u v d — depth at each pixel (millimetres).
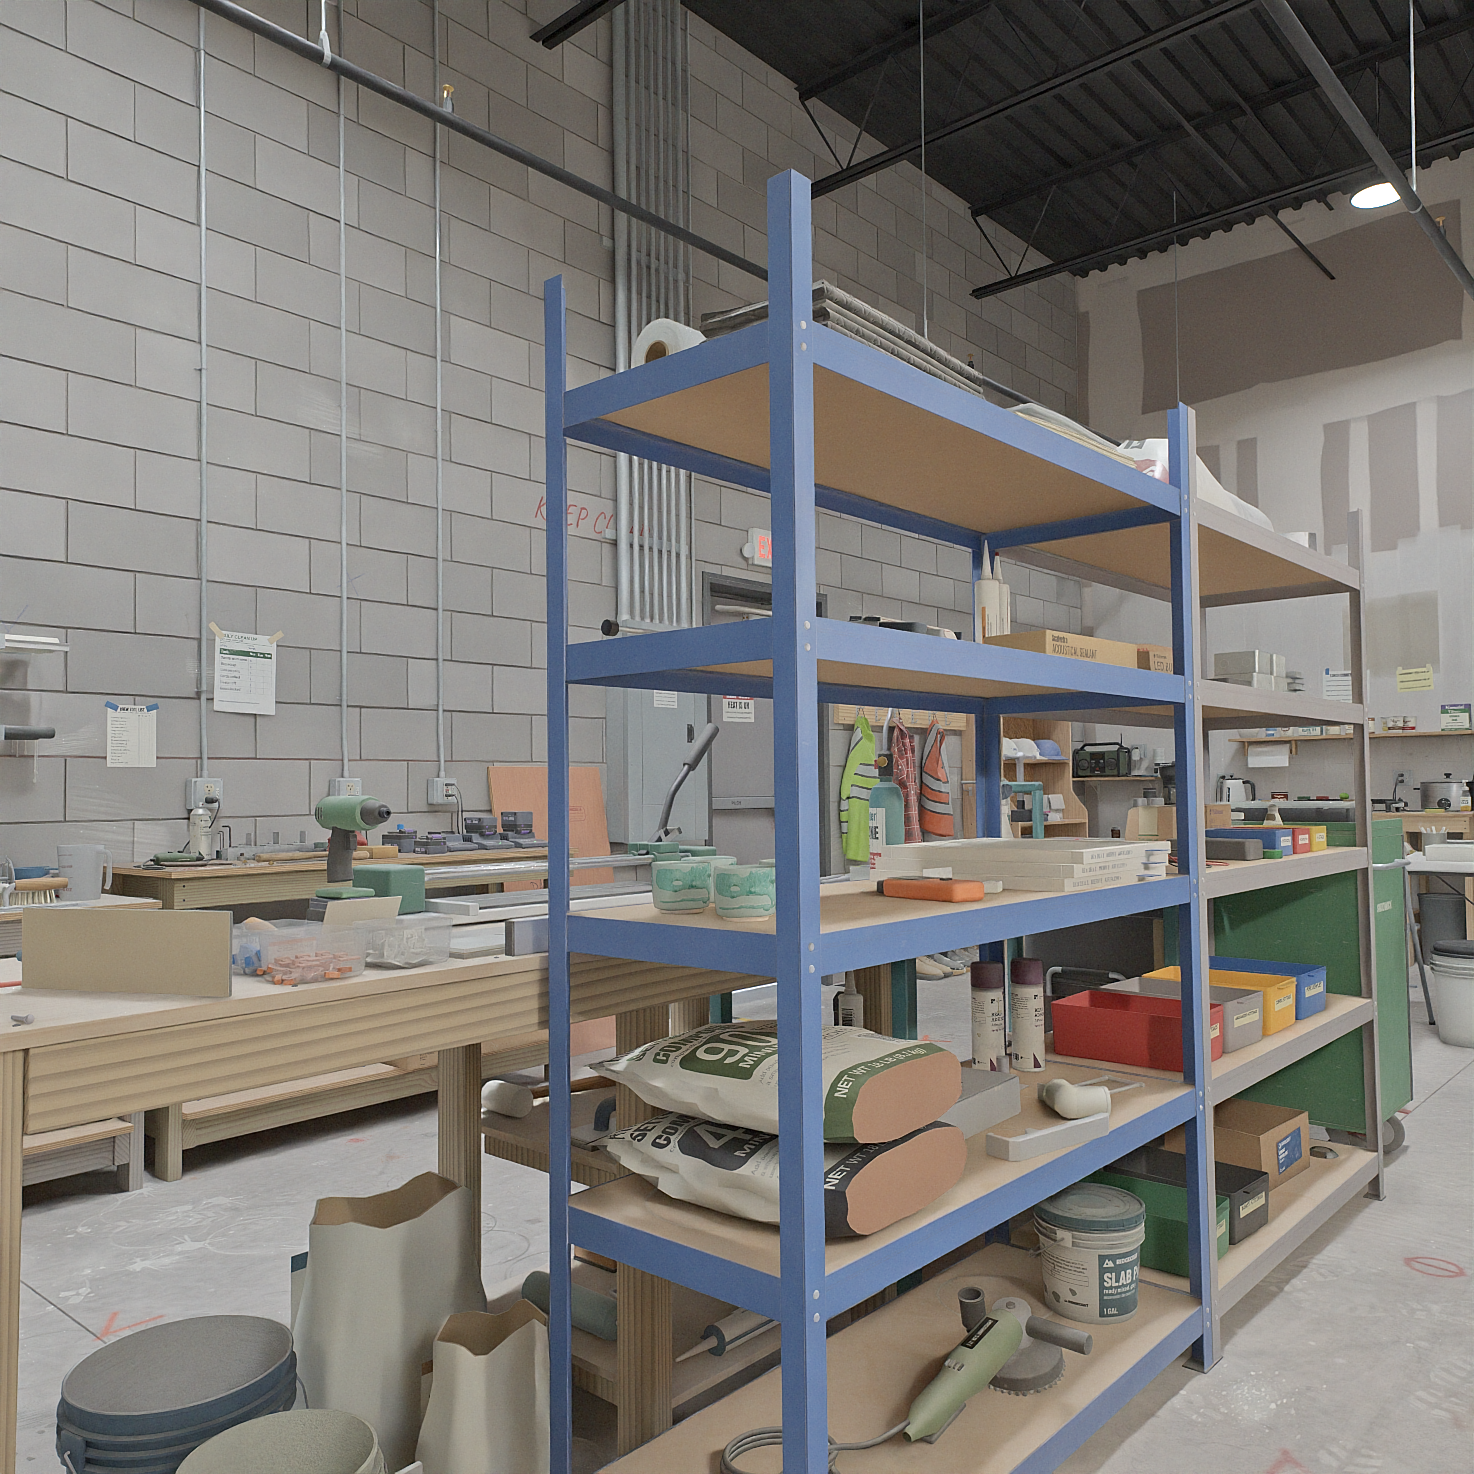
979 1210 1670
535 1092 2364
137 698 3924
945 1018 5646
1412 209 4195
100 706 3840
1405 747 7644
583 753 5344
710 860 1766
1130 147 7301
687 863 1744
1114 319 8994
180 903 3412
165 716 3989
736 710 6446
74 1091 1254
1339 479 7935
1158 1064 2413
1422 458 7617
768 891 1568
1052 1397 1917
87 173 3869
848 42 6314
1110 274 9023
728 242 6194
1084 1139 1928
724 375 1491
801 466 1419
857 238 7059
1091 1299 2170
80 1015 1290
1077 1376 1984
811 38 6277
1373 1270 2705
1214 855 2742
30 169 3746
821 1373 1392
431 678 4763
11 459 3675
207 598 4107
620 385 1618
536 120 5264
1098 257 7472
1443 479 7538
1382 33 6268
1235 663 2850
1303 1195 2843
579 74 5461
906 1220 1589
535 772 5108
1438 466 7558
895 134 7191
